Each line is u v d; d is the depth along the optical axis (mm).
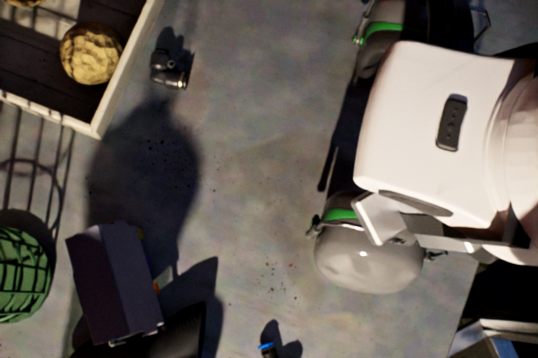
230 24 640
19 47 625
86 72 580
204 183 613
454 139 277
